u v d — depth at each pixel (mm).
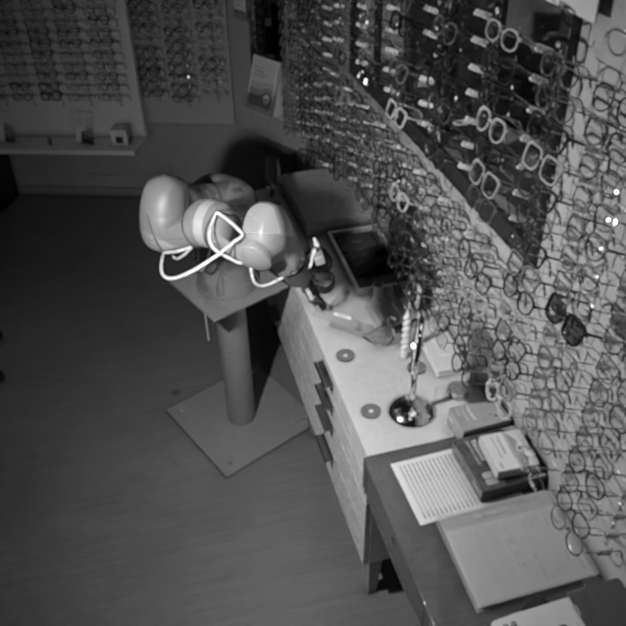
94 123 4422
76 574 2558
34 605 2457
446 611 1622
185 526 2724
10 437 3097
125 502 2816
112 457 3003
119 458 2998
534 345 1836
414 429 2076
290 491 2852
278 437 3066
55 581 2535
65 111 4390
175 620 2415
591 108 1424
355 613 2429
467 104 2264
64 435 3105
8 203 4769
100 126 4431
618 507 1563
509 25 3894
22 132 4508
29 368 3457
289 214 3069
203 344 3582
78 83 4269
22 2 3859
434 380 2238
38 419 3183
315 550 2633
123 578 2546
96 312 3806
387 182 2748
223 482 2892
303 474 2919
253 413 3134
